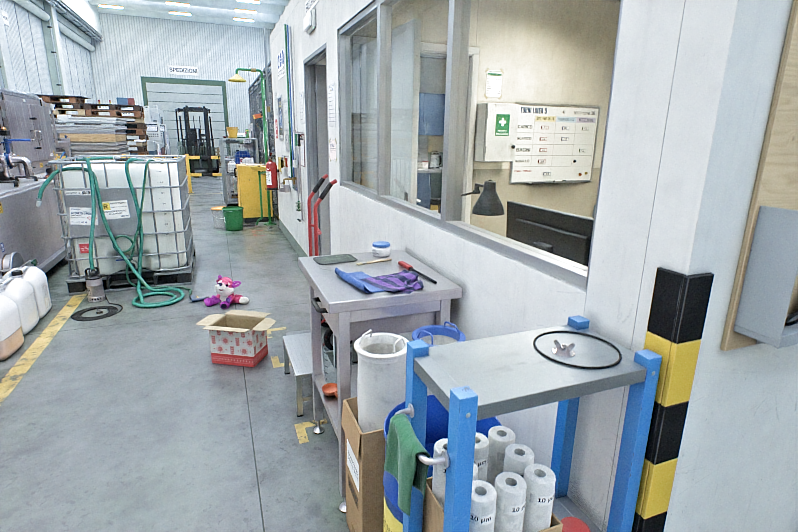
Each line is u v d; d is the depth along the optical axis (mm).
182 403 2495
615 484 1025
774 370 1086
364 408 1506
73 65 21528
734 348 986
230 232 6749
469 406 776
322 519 1761
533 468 963
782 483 1234
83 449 2123
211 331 2875
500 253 1519
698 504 1107
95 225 4013
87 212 3967
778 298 883
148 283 4439
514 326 1448
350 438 1530
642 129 961
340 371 1638
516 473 992
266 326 2879
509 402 808
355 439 1479
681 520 1097
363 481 1482
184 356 3015
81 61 22931
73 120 10070
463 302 1748
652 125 938
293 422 2348
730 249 920
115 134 10352
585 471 1199
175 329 3422
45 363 2894
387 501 1296
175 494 1870
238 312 3085
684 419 982
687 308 897
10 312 2965
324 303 1591
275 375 2799
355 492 1573
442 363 926
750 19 791
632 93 976
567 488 1228
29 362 2901
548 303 1285
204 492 1883
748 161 876
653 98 931
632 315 1021
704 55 829
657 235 947
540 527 947
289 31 4889
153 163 4069
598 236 1096
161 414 2395
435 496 1036
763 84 841
